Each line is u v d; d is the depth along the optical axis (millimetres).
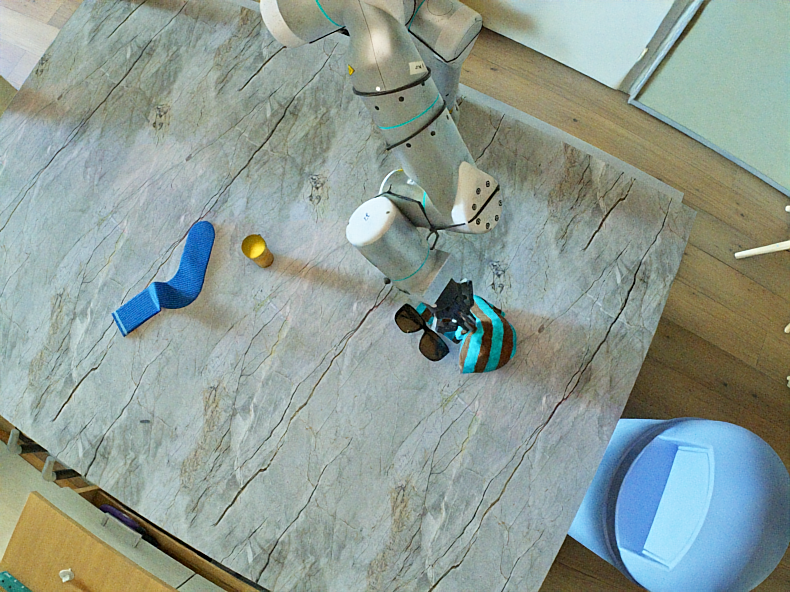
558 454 1258
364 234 925
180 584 1216
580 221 1371
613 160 1408
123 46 1471
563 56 2335
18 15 2460
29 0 2479
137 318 1310
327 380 1290
